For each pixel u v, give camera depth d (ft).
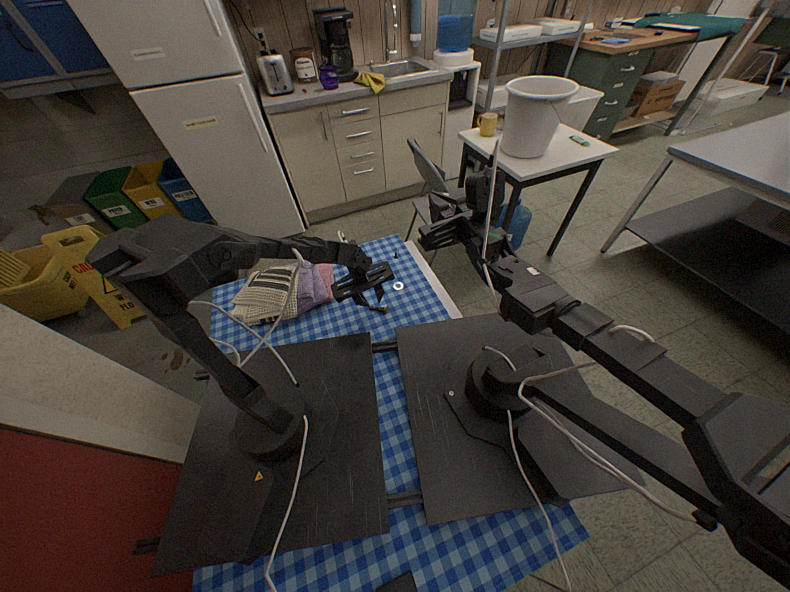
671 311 5.212
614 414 1.079
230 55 4.430
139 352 5.317
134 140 6.337
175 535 1.489
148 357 5.234
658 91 8.981
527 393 1.362
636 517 3.382
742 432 0.660
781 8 8.738
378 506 1.518
